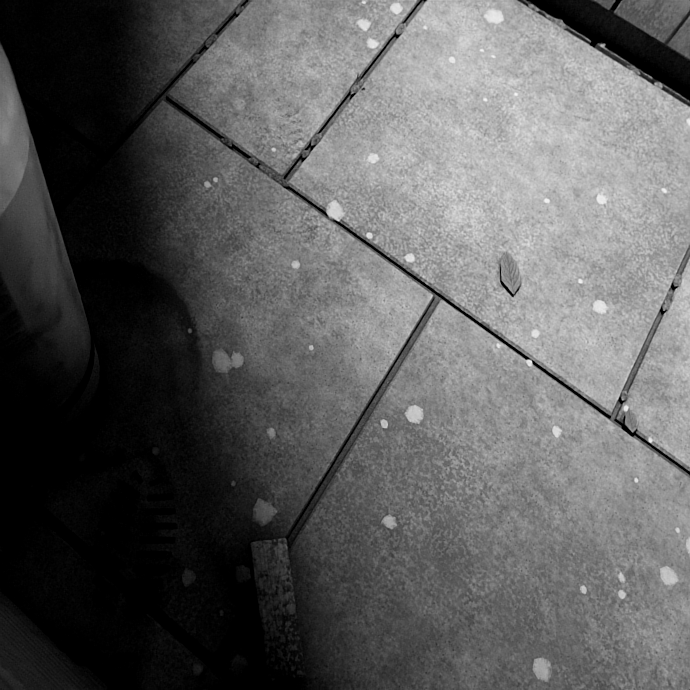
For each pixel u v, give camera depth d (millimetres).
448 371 690
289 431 656
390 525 629
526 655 603
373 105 800
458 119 802
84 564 601
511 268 732
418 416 668
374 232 740
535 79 832
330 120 797
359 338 695
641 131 817
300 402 667
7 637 405
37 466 609
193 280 703
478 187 771
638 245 760
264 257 719
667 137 817
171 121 769
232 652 586
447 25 852
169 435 645
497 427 673
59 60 787
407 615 607
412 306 713
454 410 676
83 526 610
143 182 739
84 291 689
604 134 811
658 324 735
